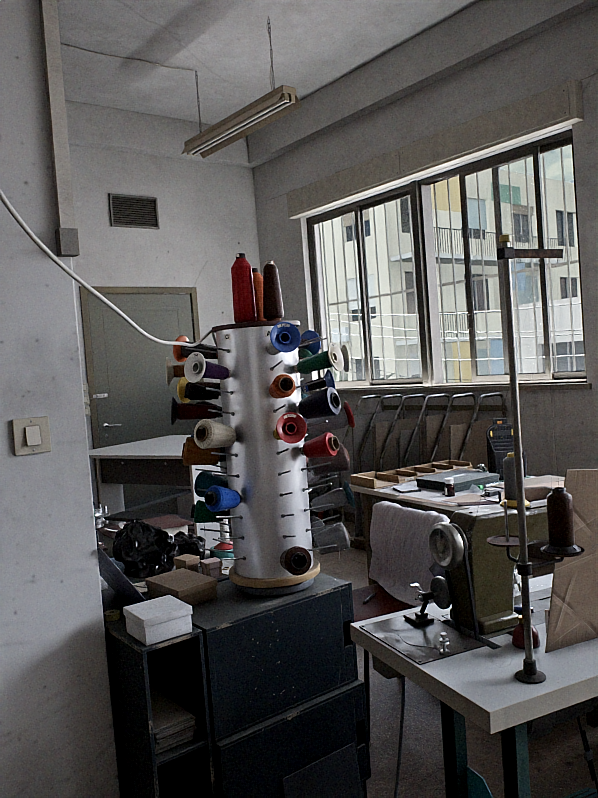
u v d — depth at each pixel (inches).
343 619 74.07
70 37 183.07
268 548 71.11
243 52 199.74
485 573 65.00
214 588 72.59
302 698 70.68
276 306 71.78
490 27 177.84
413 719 107.99
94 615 64.93
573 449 175.19
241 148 264.23
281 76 218.39
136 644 61.49
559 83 169.46
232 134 198.09
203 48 195.36
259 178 270.03
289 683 69.70
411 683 120.09
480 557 64.74
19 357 61.04
